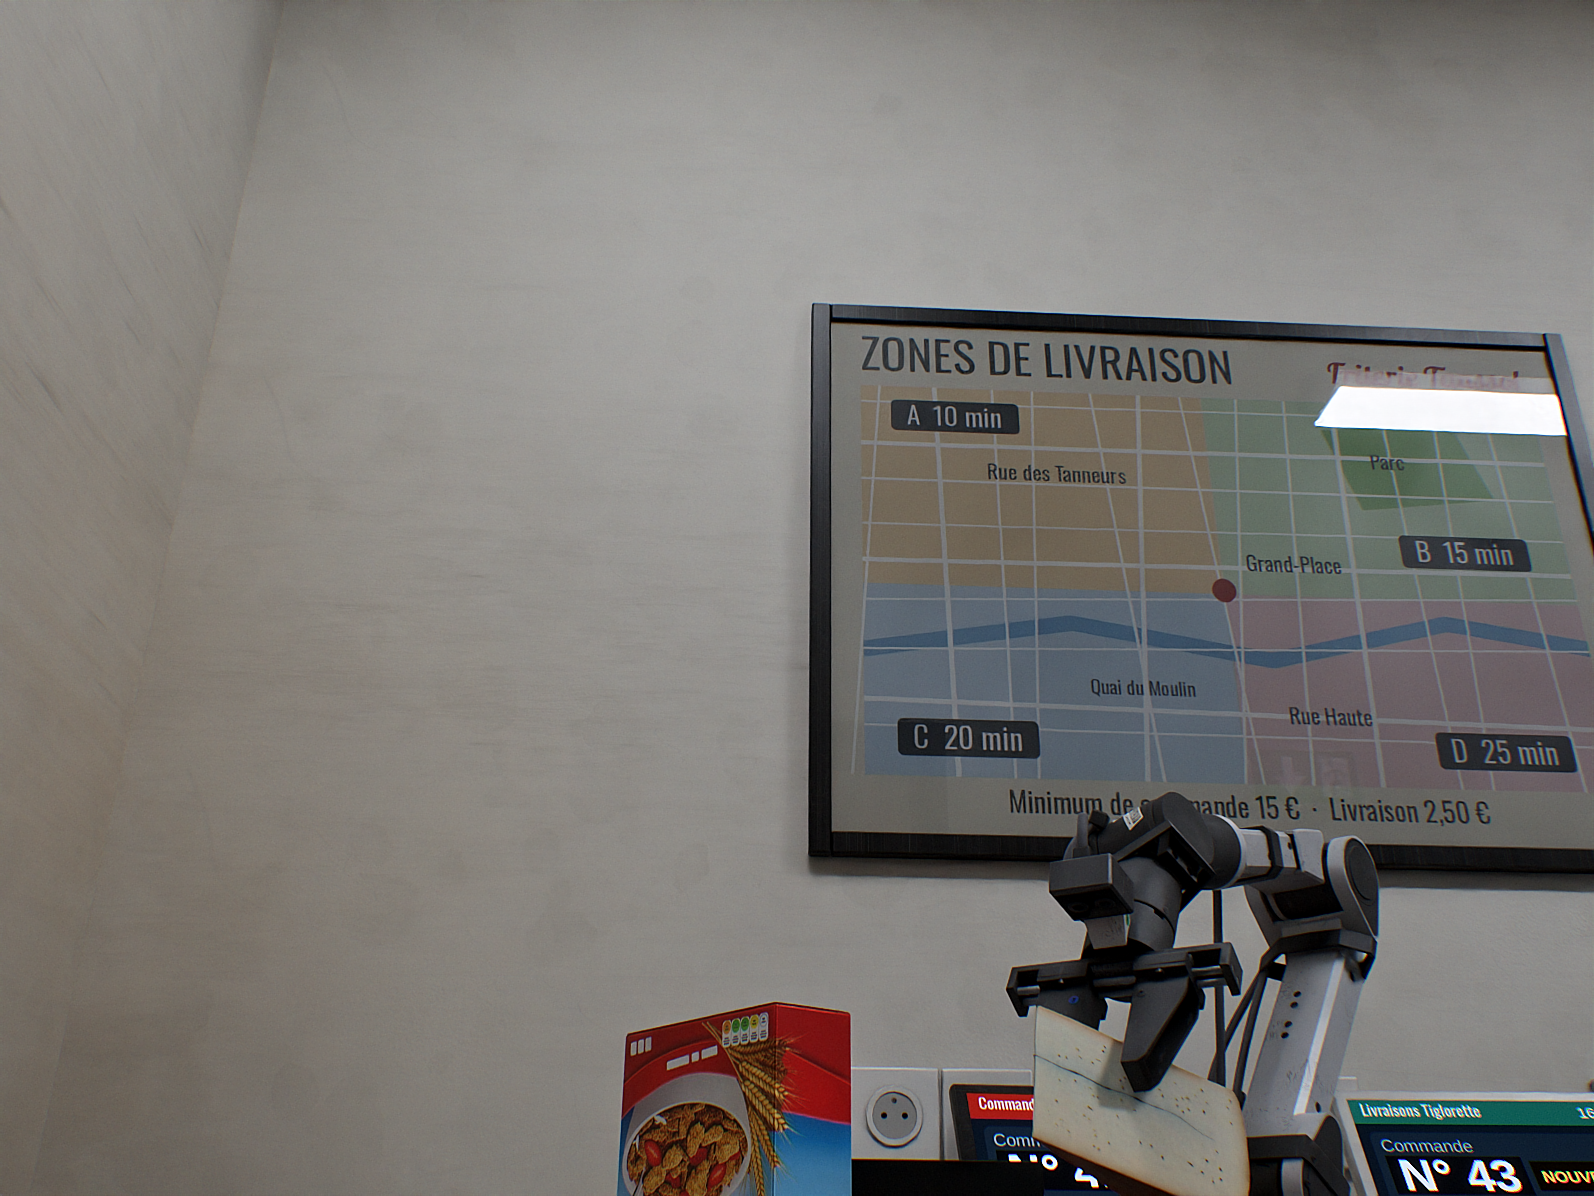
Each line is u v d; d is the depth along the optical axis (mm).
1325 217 1806
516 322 1671
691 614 1530
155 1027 1326
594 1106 1320
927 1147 1313
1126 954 954
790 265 1727
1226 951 917
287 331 1647
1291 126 1866
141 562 1459
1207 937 1418
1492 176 1850
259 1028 1331
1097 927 954
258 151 1752
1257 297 1748
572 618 1520
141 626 1464
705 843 1428
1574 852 1458
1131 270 1754
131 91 1400
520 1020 1348
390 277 1687
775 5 1902
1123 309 1729
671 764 1460
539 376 1642
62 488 1282
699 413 1634
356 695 1471
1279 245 1783
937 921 1409
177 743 1439
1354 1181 1185
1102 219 1784
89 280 1323
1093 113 1856
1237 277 1759
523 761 1452
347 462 1582
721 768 1461
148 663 1472
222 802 1417
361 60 1821
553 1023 1348
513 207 1739
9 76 1167
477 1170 1292
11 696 1203
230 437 1586
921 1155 1310
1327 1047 1117
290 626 1498
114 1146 1283
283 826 1411
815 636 1508
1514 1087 1375
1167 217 1791
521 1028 1345
